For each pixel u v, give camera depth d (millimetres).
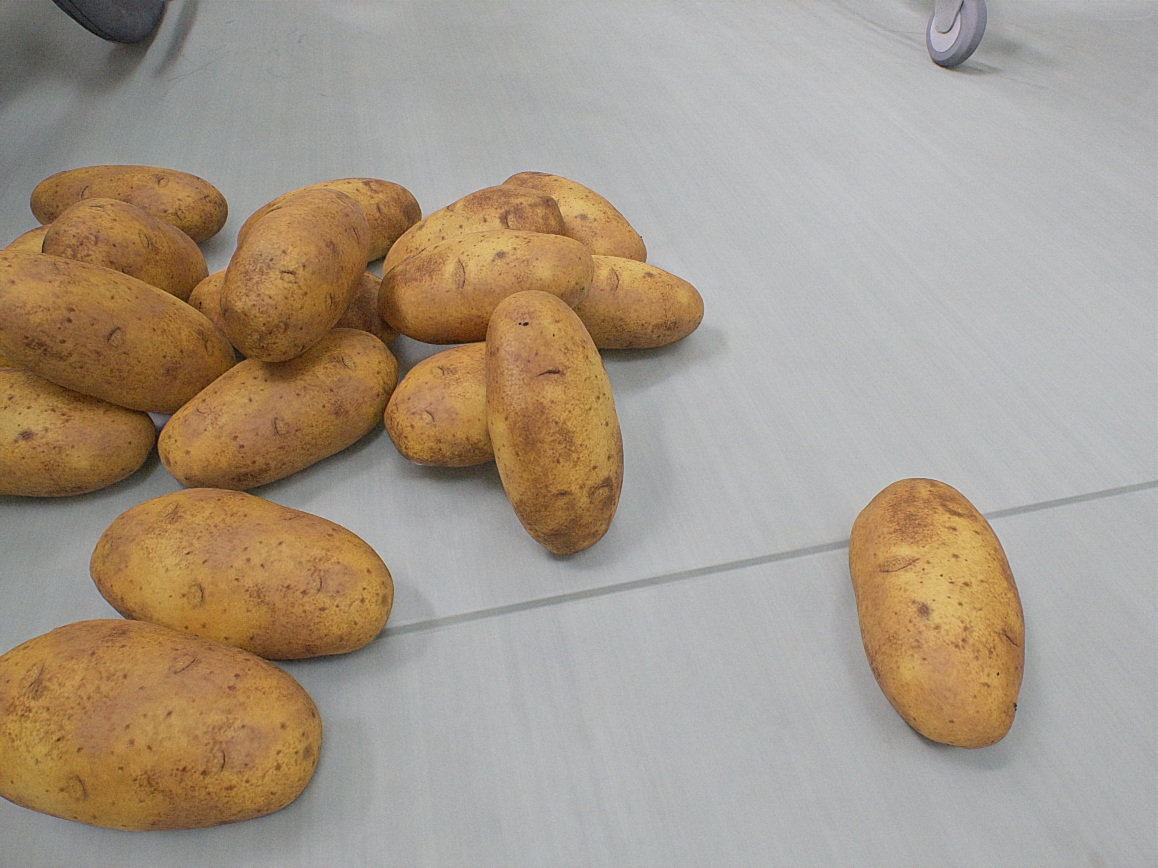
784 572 339
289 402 336
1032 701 300
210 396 333
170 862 248
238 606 267
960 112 716
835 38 850
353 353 359
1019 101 742
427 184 575
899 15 919
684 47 809
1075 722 295
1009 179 622
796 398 421
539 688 295
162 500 291
